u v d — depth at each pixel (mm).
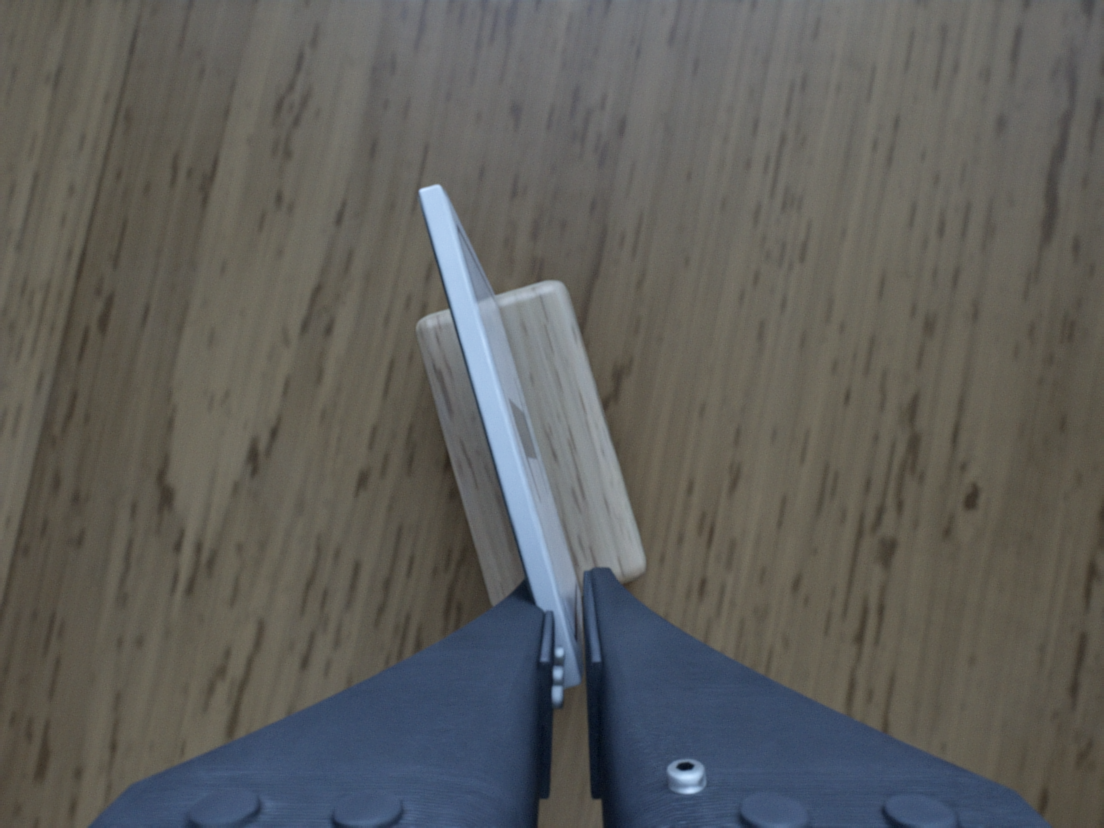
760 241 220
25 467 220
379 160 223
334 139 223
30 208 224
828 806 56
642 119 222
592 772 93
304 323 221
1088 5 222
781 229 220
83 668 217
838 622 214
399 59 224
